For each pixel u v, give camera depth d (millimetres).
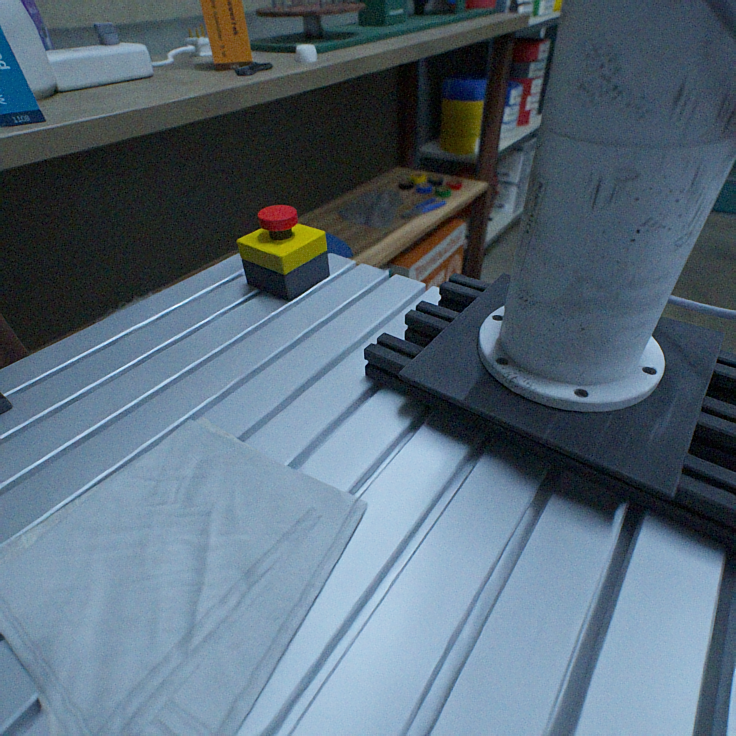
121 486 294
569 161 231
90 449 340
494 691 216
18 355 564
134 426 355
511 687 217
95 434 360
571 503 288
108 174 916
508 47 1296
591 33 201
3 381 404
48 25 770
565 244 252
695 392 306
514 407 302
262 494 292
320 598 250
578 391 301
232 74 706
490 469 309
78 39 806
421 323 396
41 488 315
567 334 281
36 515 299
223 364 408
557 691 215
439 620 239
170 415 362
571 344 284
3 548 273
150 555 265
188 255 1123
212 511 285
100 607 244
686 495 259
